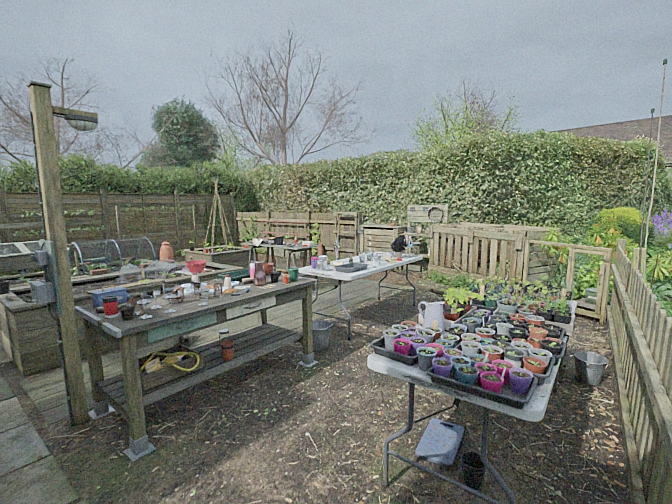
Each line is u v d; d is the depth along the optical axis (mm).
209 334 4014
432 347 1664
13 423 2344
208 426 2342
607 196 10448
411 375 1535
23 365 2992
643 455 1556
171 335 2169
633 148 10802
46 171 2092
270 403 2615
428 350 1595
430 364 1536
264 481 1868
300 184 11416
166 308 2313
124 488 1811
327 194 10689
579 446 2105
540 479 1855
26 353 3002
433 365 1457
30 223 6819
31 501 1714
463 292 2225
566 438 2180
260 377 3007
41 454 2051
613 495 1736
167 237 9868
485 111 30713
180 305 2382
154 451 2094
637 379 1979
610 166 10332
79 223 8158
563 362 2868
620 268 3497
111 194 8649
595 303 4490
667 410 1182
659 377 1413
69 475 1896
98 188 8921
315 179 10821
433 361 1479
